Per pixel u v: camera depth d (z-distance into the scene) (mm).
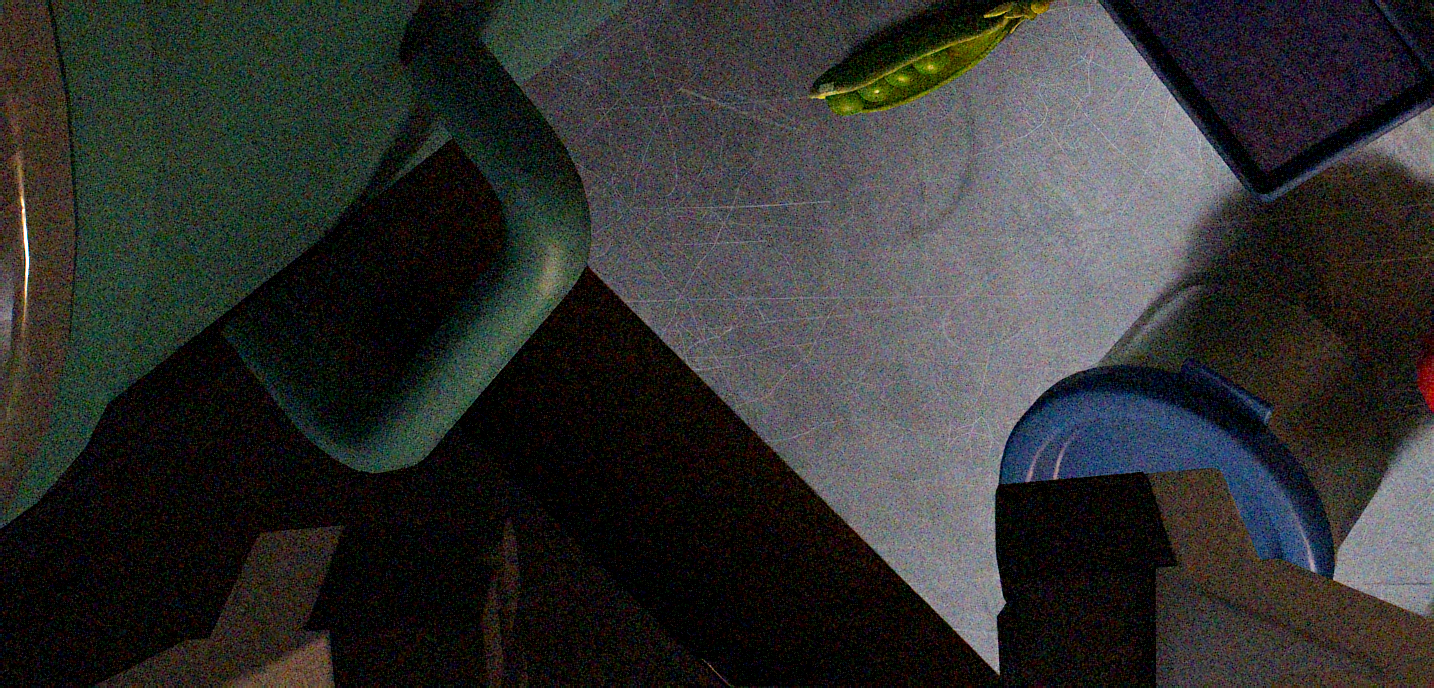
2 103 571
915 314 693
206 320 434
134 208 355
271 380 470
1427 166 599
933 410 708
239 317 470
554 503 2292
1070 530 155
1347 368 639
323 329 2119
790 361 722
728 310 723
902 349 701
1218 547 152
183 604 1924
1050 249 661
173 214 377
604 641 2124
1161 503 159
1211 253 639
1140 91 623
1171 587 148
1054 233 657
